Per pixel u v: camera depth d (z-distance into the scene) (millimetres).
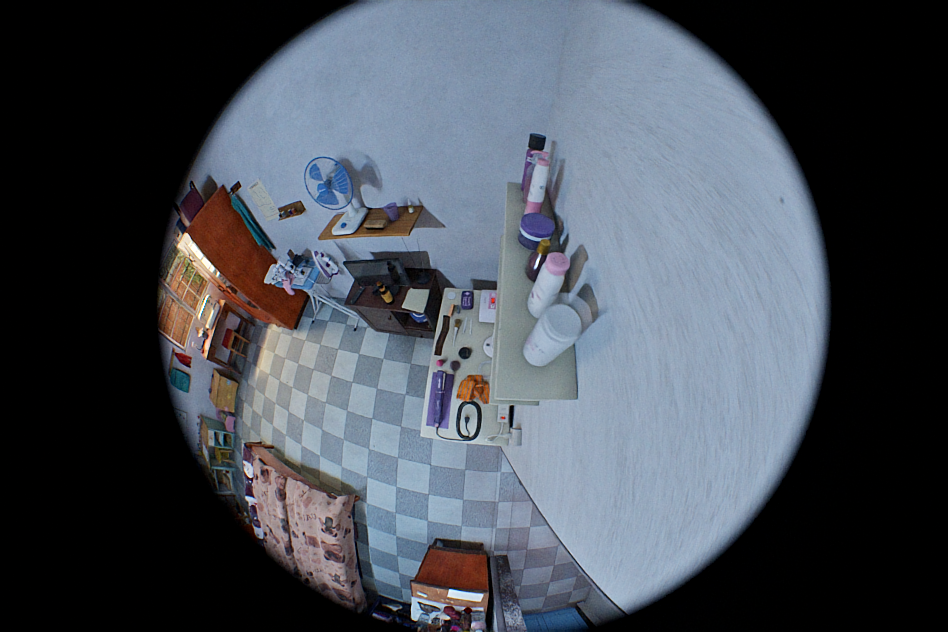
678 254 137
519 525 1084
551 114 550
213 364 872
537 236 438
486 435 917
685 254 128
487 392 1025
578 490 230
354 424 1426
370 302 1333
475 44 313
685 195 115
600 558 97
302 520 469
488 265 1474
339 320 1923
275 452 1000
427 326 1671
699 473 64
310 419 1343
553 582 629
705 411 86
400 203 1011
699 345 108
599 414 246
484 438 908
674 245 141
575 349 372
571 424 328
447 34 260
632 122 160
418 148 730
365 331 1894
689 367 115
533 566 796
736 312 74
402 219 961
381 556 703
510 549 932
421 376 1733
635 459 146
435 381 1036
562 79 372
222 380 898
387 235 914
